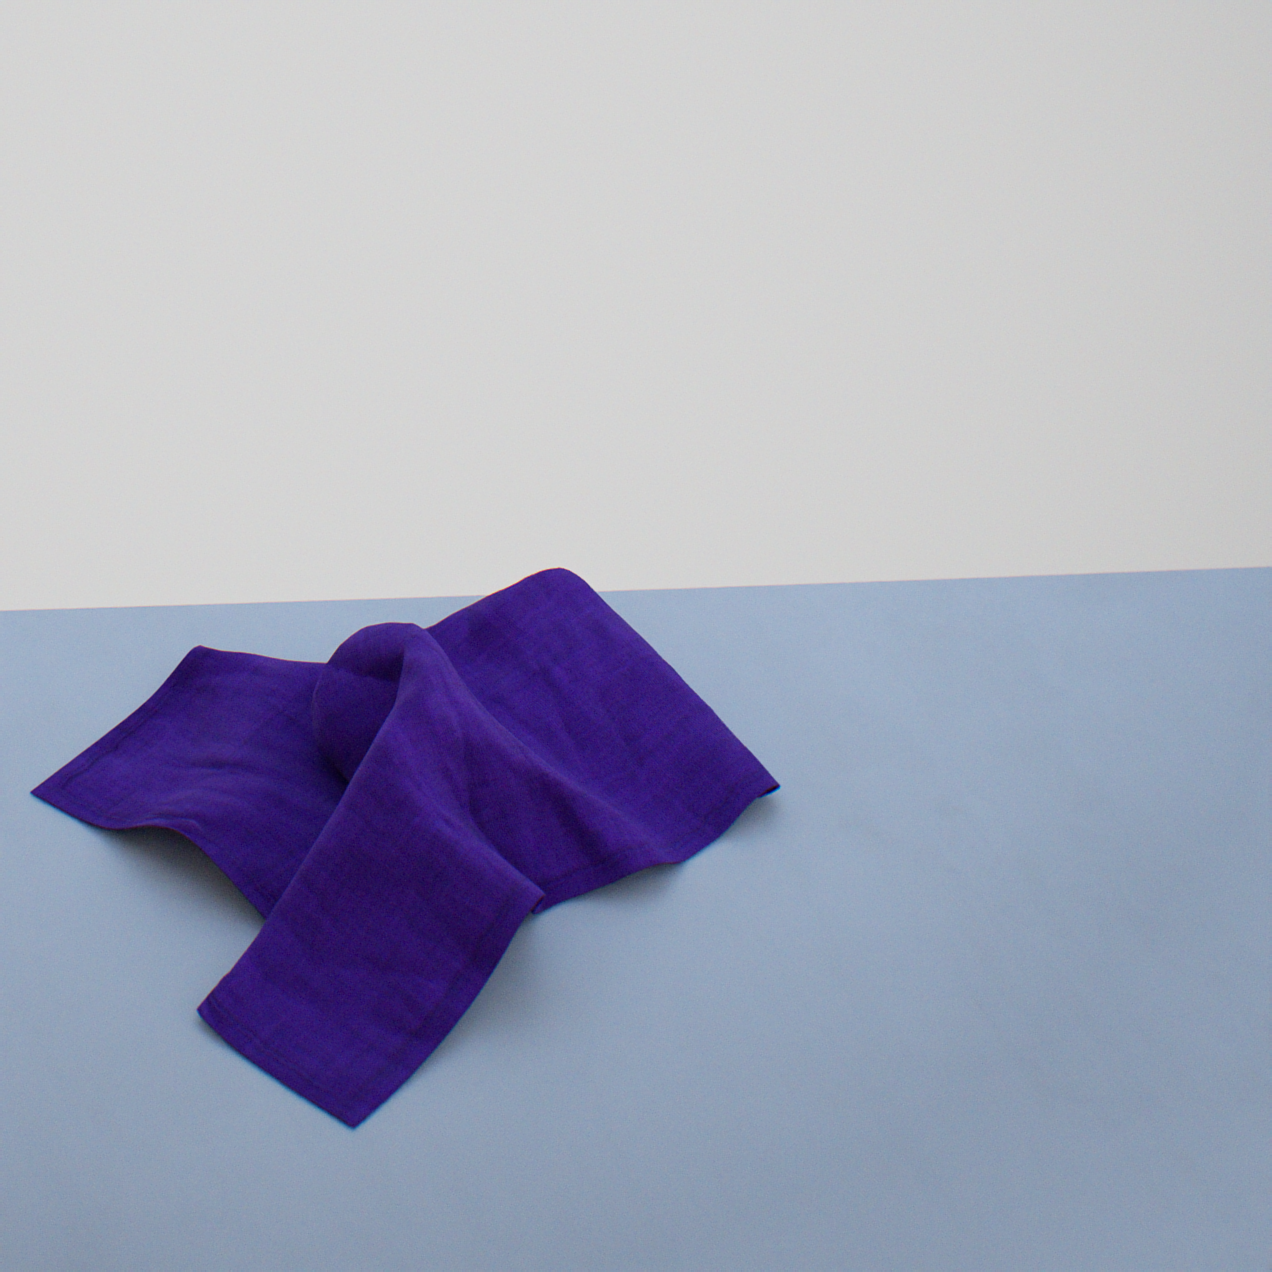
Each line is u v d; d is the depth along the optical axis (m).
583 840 1.052
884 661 1.156
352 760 1.081
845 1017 1.002
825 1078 0.980
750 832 1.077
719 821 1.077
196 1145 0.957
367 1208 0.936
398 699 1.058
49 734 1.122
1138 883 1.054
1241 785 1.096
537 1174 0.947
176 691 1.135
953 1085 0.976
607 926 1.038
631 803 1.084
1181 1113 0.965
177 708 1.128
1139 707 1.132
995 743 1.116
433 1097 0.974
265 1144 0.957
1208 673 1.148
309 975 1.010
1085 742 1.116
